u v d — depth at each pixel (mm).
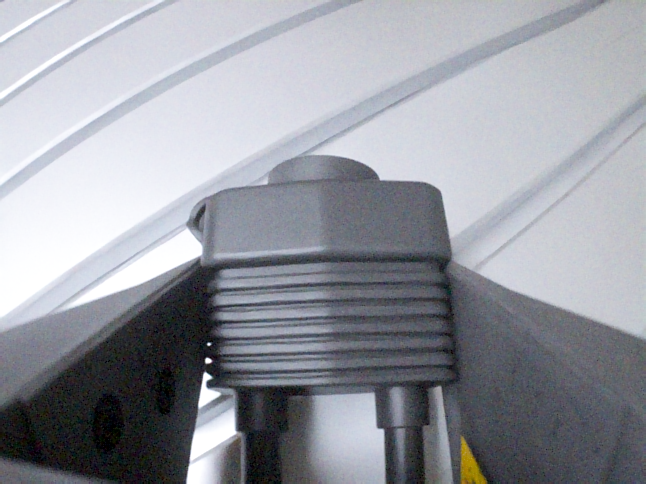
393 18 161
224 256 86
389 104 153
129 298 68
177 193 129
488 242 130
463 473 75
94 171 136
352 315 81
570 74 145
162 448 70
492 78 144
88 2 187
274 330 81
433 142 132
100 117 150
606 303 107
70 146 150
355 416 100
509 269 113
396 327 81
